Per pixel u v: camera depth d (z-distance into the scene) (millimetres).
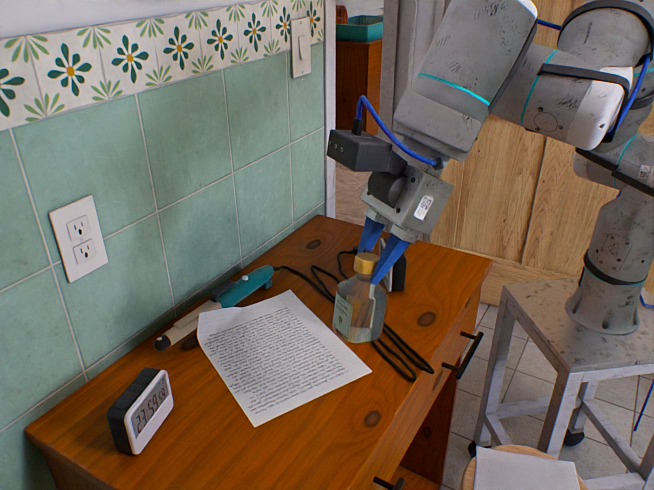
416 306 1042
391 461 903
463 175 2165
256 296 1075
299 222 1332
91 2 722
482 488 1062
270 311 1030
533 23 615
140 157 850
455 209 2233
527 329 1265
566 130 652
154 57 823
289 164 1227
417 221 644
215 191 1027
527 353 2086
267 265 1096
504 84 628
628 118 1008
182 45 865
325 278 1130
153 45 816
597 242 1150
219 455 742
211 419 799
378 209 672
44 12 671
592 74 625
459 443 1715
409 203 630
